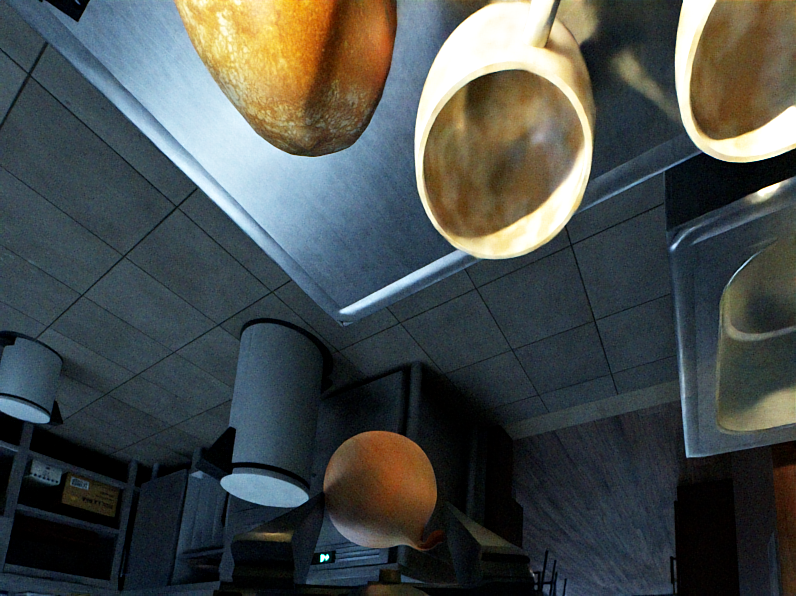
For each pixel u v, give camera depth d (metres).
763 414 0.587
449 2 0.211
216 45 0.189
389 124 0.260
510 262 1.288
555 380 1.796
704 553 2.581
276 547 0.212
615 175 0.280
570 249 1.239
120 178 1.113
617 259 1.261
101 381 1.957
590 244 1.222
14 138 1.037
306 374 1.593
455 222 0.268
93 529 2.565
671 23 0.214
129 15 0.221
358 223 0.319
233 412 1.525
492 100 0.241
